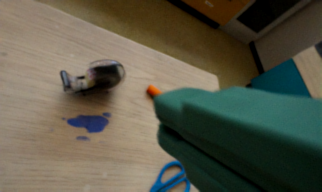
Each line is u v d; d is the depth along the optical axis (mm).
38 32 285
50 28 300
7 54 248
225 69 1782
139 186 265
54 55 283
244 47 2304
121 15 1301
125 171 264
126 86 331
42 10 306
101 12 1206
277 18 1954
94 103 284
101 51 335
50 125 238
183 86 418
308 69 1310
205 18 1937
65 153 233
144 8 1493
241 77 1892
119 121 293
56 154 228
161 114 72
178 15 1748
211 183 53
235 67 1919
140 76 360
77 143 246
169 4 1747
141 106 330
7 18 269
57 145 232
